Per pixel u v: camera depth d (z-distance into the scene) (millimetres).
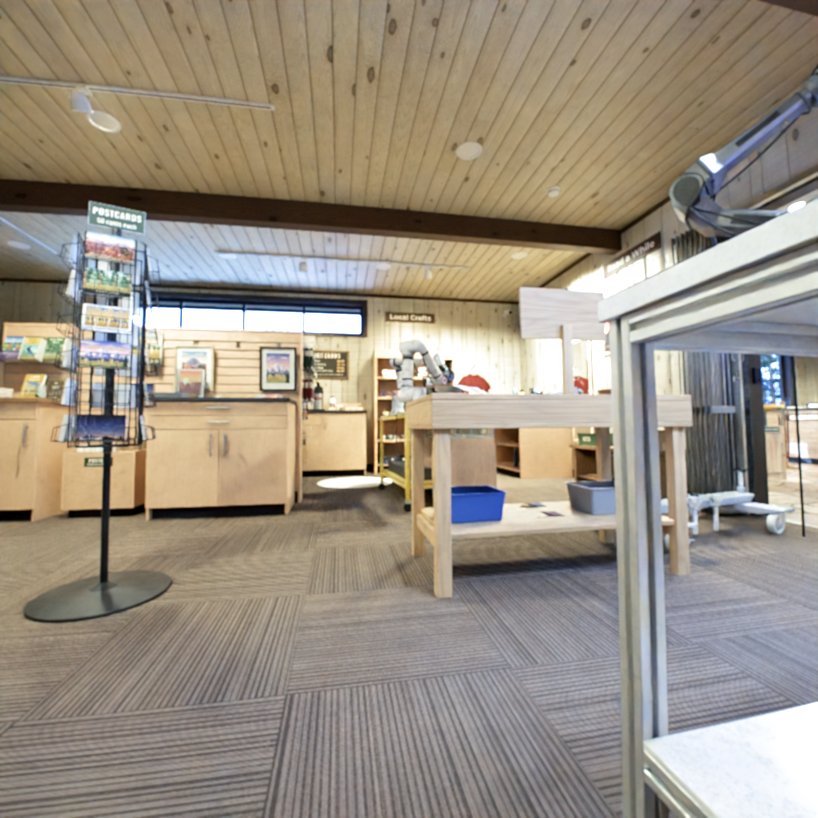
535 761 765
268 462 2972
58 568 1842
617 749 789
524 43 2094
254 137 2775
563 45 2104
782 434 4545
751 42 2067
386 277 5456
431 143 2859
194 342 3364
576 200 3599
